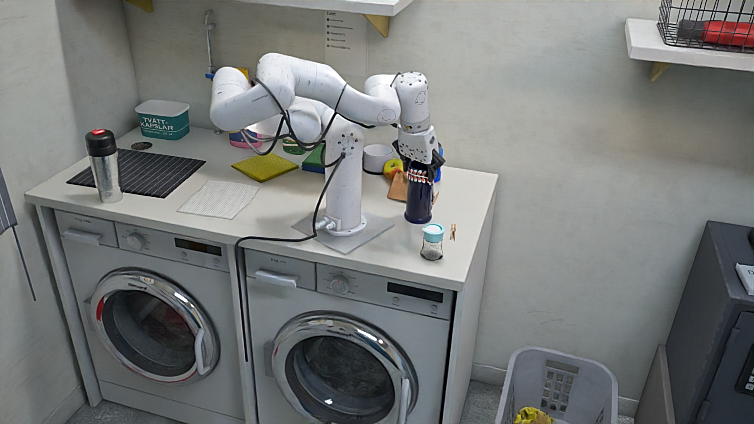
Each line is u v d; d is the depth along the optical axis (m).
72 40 1.970
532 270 2.173
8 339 1.930
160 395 2.197
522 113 1.925
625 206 1.965
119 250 1.914
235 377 2.031
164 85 2.271
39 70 1.866
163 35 2.174
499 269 2.211
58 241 1.982
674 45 1.456
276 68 1.363
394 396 1.796
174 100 2.288
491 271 2.225
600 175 1.943
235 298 1.819
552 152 1.954
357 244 1.631
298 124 1.502
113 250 1.922
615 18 1.723
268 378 1.985
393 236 1.686
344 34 1.975
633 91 1.798
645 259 2.029
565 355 2.220
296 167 2.025
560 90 1.858
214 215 1.748
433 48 1.913
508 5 1.790
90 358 2.232
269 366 1.912
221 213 1.757
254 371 1.991
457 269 1.561
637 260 2.039
